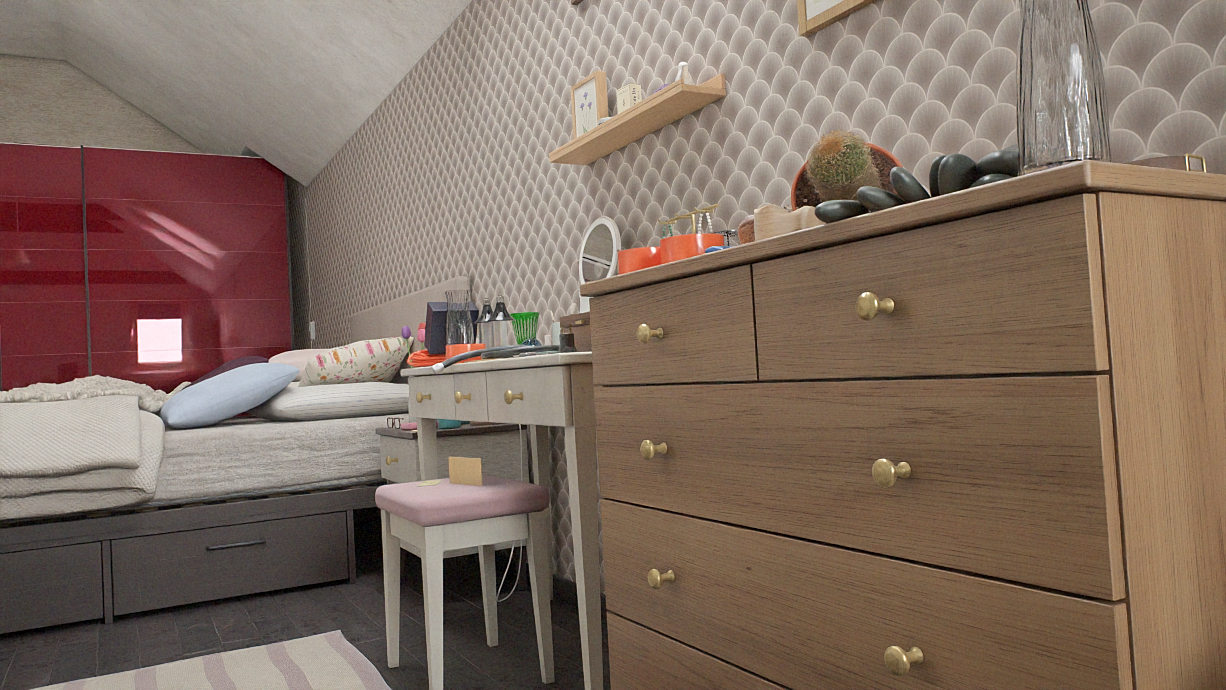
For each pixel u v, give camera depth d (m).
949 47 1.458
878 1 1.588
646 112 2.083
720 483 1.261
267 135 5.729
